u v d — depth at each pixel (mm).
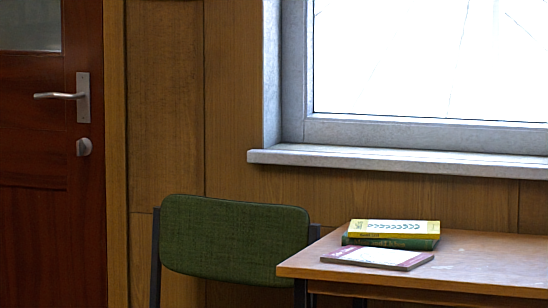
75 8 3880
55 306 4042
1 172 4035
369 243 3340
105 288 3963
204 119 3788
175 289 3886
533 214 3505
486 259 3218
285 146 3781
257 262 3586
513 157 3588
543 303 2999
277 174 3734
